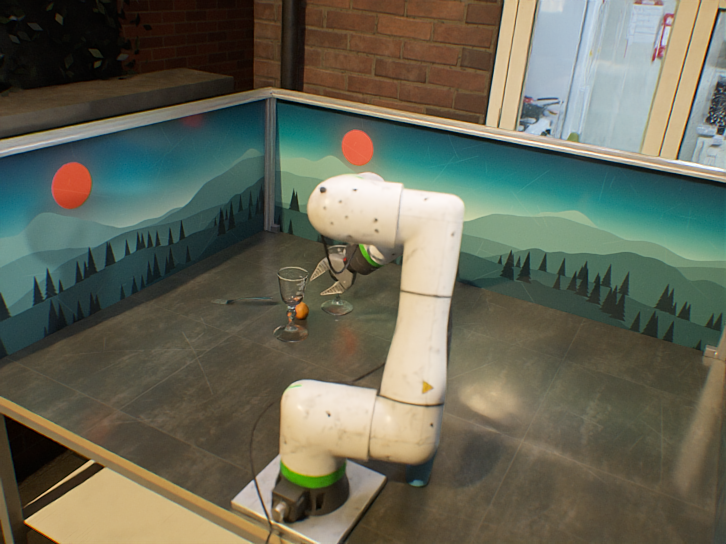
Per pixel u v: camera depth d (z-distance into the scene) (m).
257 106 2.447
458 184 2.262
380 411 1.247
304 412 1.244
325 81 2.646
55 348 1.814
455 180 2.262
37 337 1.837
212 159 2.299
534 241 2.204
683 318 2.061
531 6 2.233
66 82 2.500
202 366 1.789
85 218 1.877
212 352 1.855
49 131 1.695
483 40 2.307
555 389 1.816
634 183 1.992
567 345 2.038
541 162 2.102
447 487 1.443
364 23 2.487
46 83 2.426
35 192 1.712
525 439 1.611
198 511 1.402
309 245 2.591
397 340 1.255
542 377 1.865
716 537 1.329
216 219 2.407
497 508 1.397
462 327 2.091
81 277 1.920
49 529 1.875
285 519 1.304
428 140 2.258
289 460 1.290
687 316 2.053
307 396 1.260
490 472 1.496
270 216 2.662
